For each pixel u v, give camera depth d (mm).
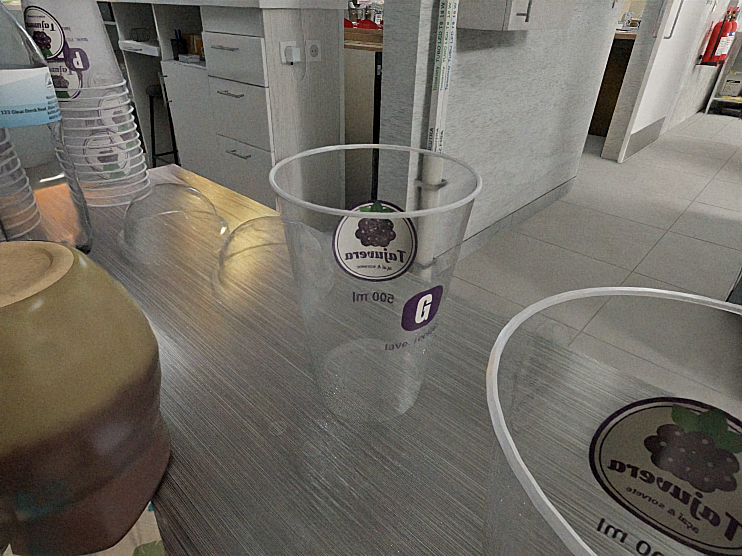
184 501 196
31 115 309
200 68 2197
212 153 2408
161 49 2402
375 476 209
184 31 2451
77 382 149
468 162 1954
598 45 2528
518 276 2124
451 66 1506
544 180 2696
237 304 324
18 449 141
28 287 145
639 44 3388
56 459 150
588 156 3870
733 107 5564
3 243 170
